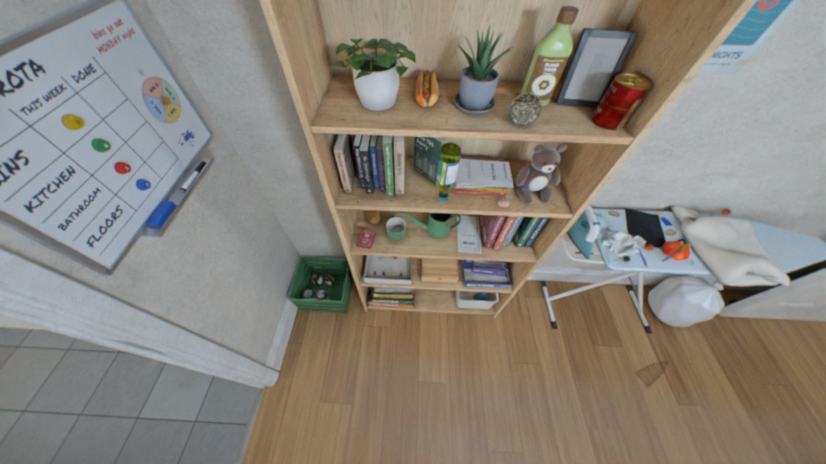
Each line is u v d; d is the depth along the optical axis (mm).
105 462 1428
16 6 539
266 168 1297
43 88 575
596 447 1485
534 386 1651
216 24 831
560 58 698
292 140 1161
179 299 952
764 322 1890
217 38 862
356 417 1553
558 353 1761
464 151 1132
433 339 1803
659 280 1974
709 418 1565
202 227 1042
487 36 676
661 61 651
